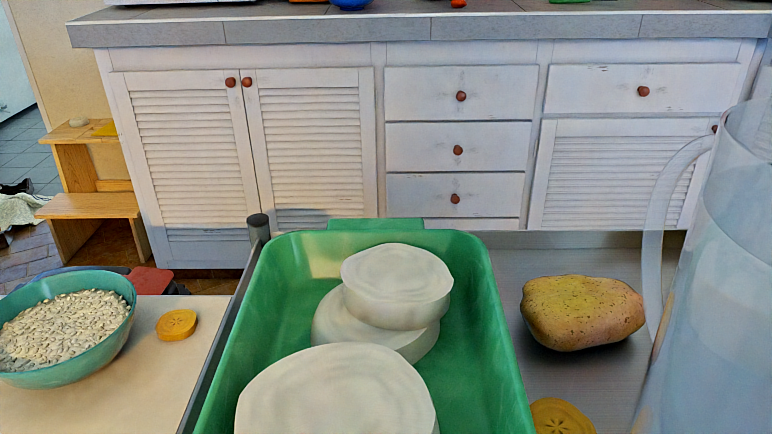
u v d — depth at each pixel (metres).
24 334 0.525
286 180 1.720
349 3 1.403
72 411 0.497
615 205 1.740
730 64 1.495
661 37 1.402
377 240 0.466
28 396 0.513
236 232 1.827
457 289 0.463
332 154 1.666
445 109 1.582
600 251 0.525
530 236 0.524
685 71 1.508
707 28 1.387
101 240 2.208
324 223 1.806
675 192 1.722
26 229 2.298
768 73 1.468
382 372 0.329
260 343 0.390
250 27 1.410
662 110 1.569
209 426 0.298
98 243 2.189
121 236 2.232
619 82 1.529
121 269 1.160
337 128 1.626
